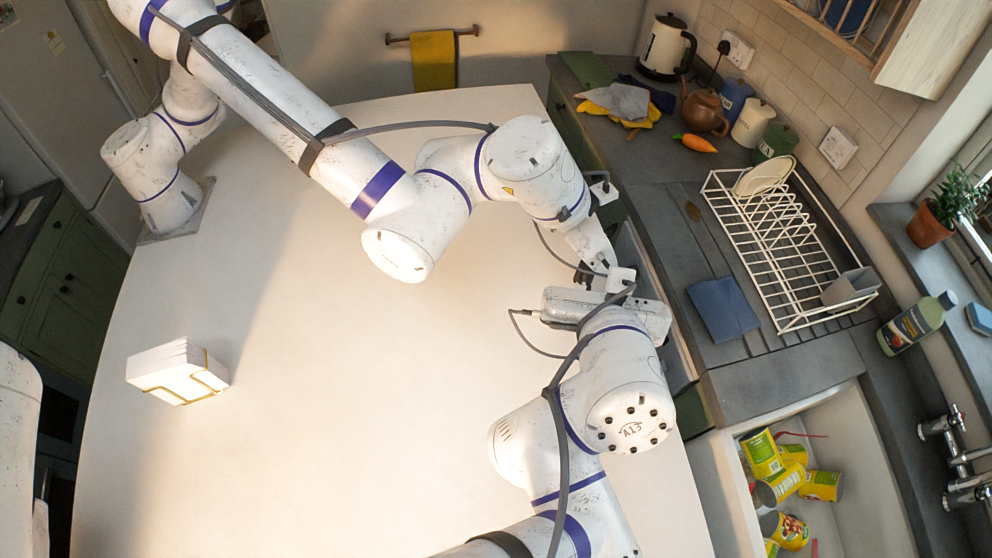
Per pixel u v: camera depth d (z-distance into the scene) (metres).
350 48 1.596
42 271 1.005
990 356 0.483
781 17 0.856
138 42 1.520
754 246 0.845
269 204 0.975
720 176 0.982
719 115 1.007
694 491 0.595
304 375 0.718
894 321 0.645
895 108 0.597
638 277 0.948
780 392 0.645
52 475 0.862
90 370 1.212
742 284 0.785
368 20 1.500
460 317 0.792
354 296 0.818
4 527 0.098
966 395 0.487
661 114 1.140
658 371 0.407
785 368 0.672
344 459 0.634
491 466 0.634
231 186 1.023
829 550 0.656
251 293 0.820
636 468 0.625
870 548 0.565
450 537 0.567
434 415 0.683
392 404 0.693
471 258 0.872
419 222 0.472
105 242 1.392
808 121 0.884
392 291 0.825
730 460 0.618
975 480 0.322
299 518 0.571
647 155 1.016
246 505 0.574
